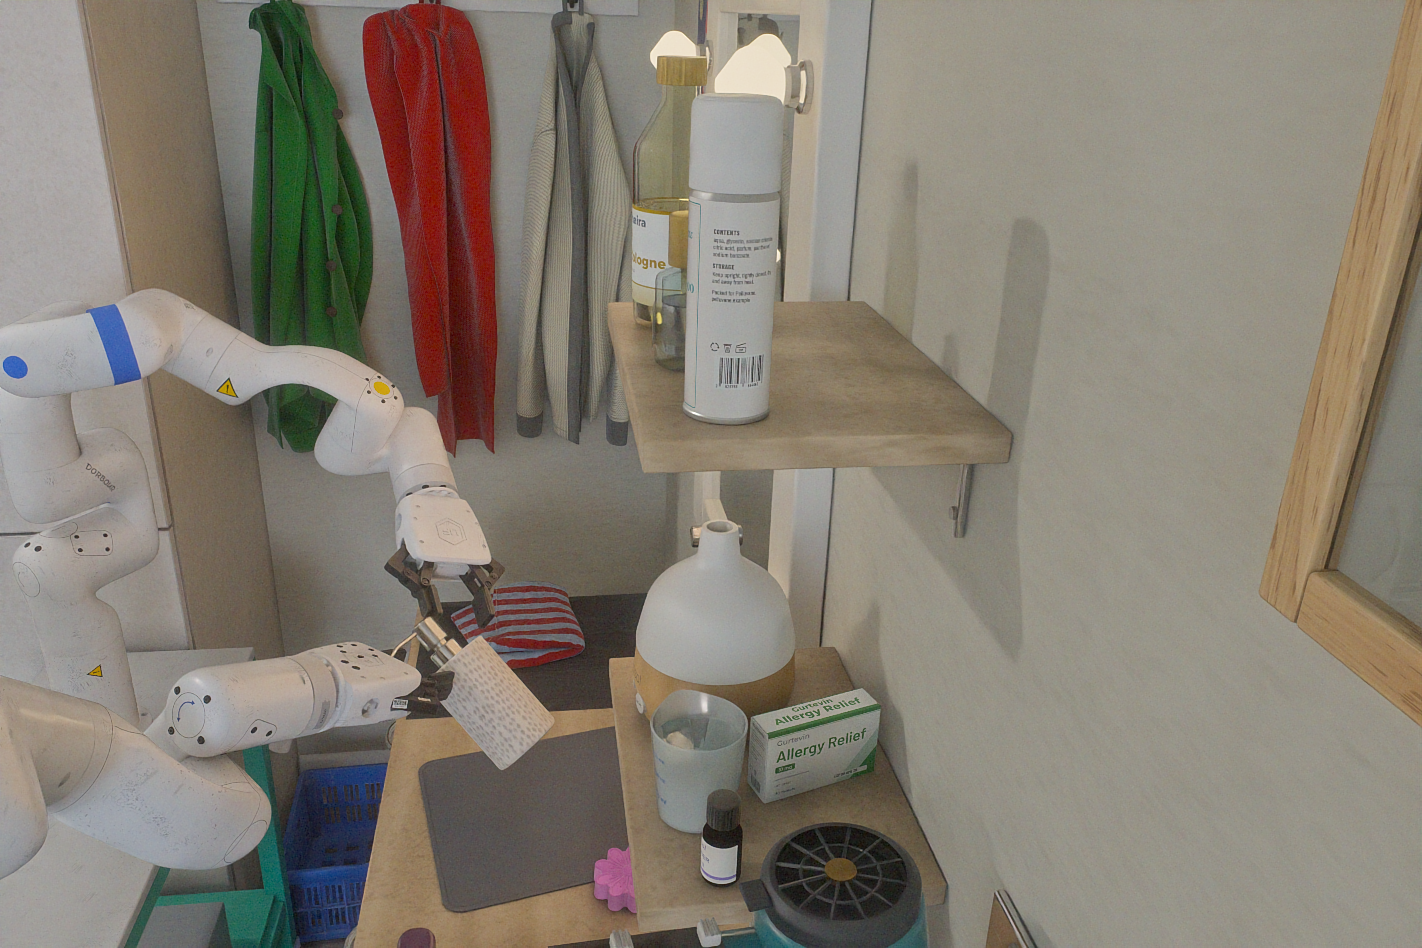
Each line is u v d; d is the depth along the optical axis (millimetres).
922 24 725
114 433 1426
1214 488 423
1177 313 444
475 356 2126
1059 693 557
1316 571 347
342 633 2355
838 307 844
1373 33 337
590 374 2083
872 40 833
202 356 1288
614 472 2305
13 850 690
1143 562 475
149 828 841
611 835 1262
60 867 1289
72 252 1493
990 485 636
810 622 1029
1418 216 304
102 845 1324
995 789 641
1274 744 392
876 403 638
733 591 821
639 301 764
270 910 1858
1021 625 599
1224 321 414
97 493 1390
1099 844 520
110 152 1471
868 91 846
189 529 1748
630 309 819
